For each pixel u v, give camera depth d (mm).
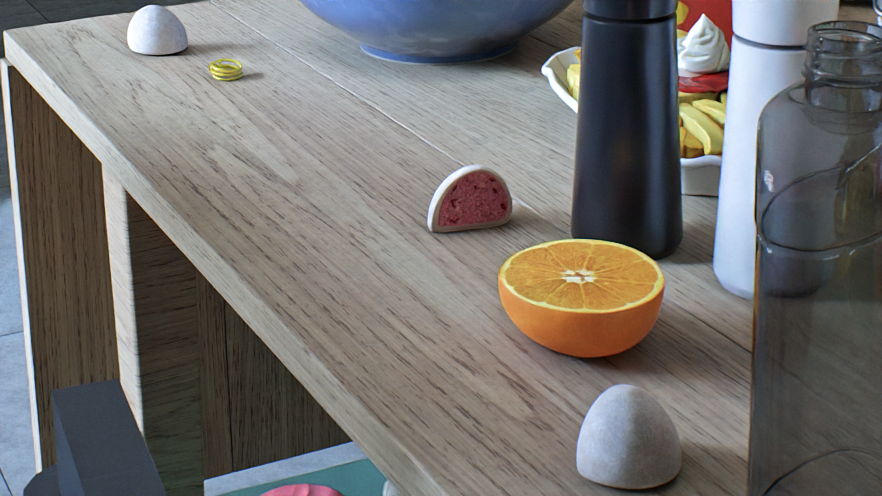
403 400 661
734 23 724
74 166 1287
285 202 875
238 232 837
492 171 824
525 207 855
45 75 1122
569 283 690
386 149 948
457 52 1093
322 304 751
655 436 587
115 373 1343
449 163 922
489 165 916
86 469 379
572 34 1164
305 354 712
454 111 1010
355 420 667
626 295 677
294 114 1017
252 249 815
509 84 1058
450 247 808
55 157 1279
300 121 1003
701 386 662
